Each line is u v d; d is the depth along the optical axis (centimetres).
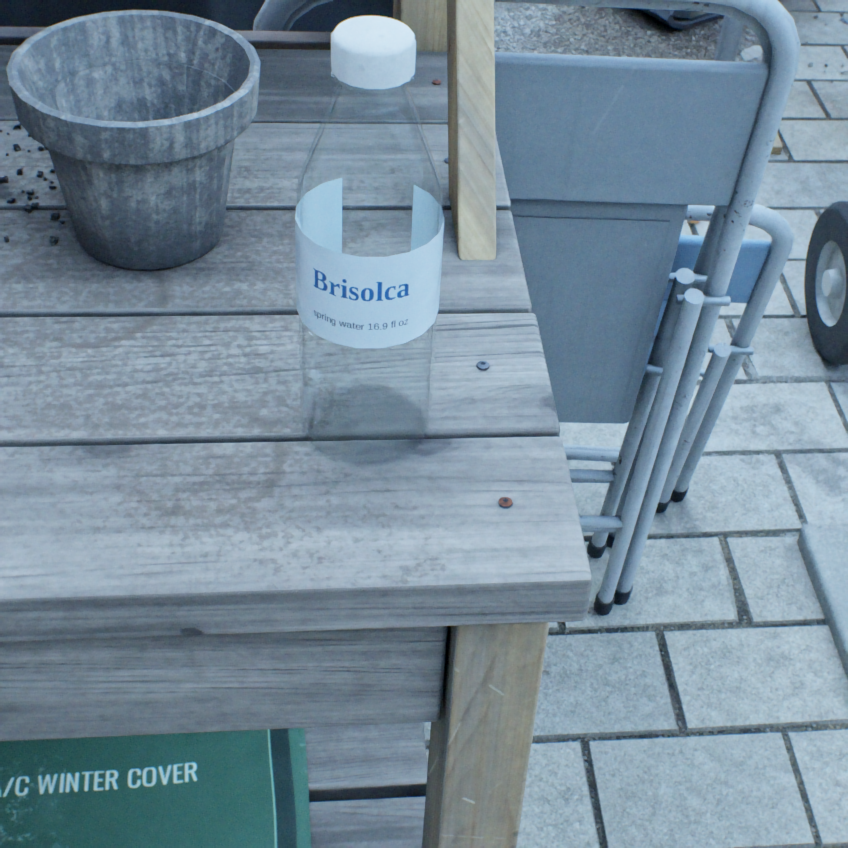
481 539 66.8
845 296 216.4
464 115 83.5
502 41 303.2
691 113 120.2
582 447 190.3
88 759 130.5
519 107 119.0
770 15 111.4
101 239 79.4
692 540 195.8
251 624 64.9
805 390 222.3
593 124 120.8
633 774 166.2
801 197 265.0
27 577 63.1
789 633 184.2
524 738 75.4
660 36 310.3
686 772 166.9
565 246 135.0
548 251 135.5
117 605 63.1
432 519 67.6
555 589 65.6
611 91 118.0
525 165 124.3
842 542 193.1
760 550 195.4
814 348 230.4
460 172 83.6
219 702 72.8
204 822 126.5
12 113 92.6
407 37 58.9
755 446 211.5
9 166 87.9
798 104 292.1
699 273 143.0
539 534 67.4
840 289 220.6
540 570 65.6
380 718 75.0
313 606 64.5
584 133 121.6
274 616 64.7
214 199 79.9
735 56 285.5
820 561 190.3
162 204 77.4
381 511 67.8
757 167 124.4
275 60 100.5
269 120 94.6
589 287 139.8
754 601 188.2
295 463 69.8
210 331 77.2
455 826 79.9
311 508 67.6
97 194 76.7
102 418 71.3
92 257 81.4
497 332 78.9
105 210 77.5
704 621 185.3
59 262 80.8
